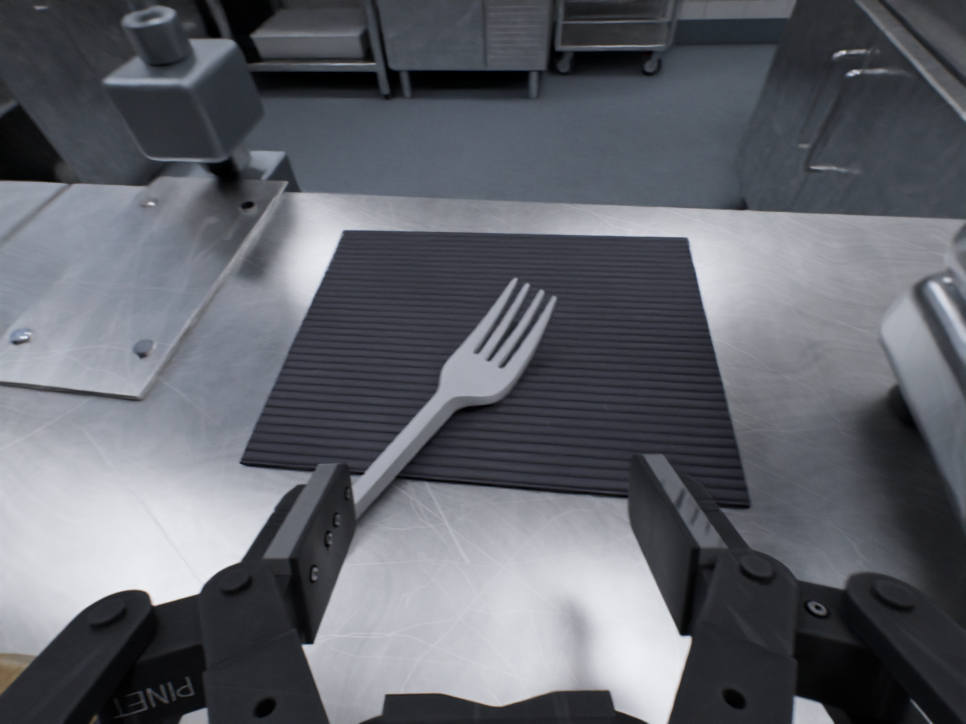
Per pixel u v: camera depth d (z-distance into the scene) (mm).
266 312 283
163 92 293
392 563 191
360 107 2432
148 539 203
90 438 236
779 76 1359
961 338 171
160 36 292
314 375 248
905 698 75
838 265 278
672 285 272
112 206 363
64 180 1778
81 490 219
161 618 84
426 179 1991
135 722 80
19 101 1547
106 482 221
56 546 204
